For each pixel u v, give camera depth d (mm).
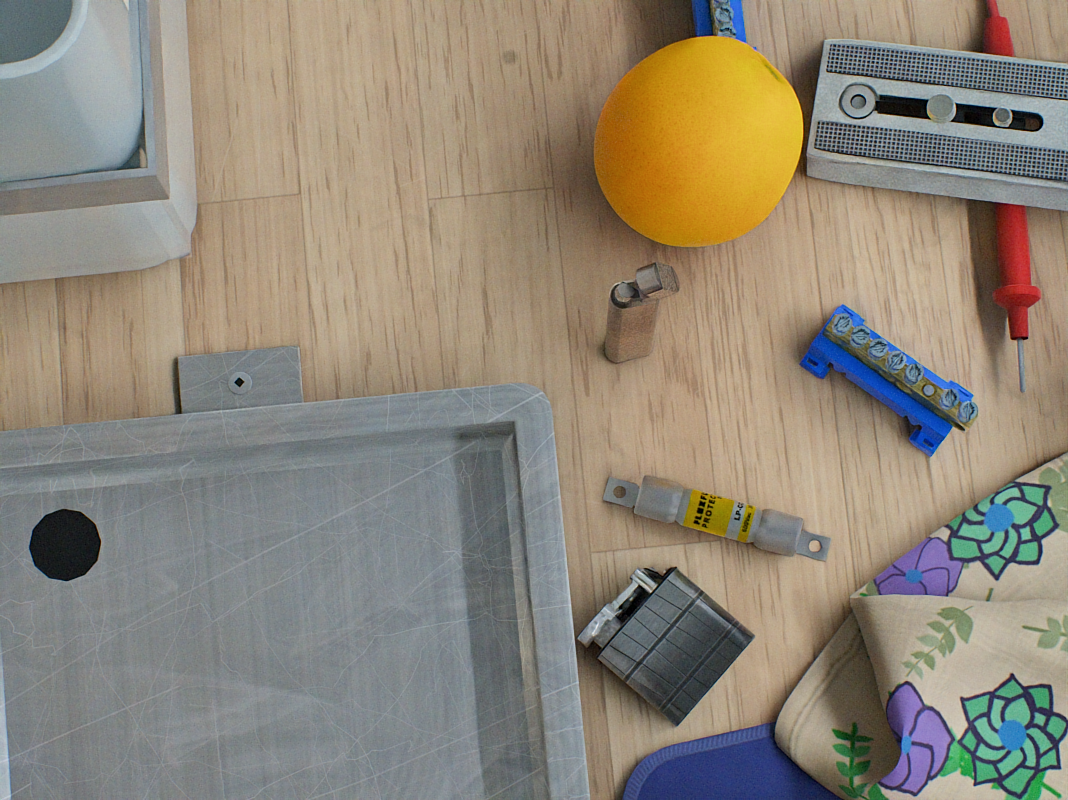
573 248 799
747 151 742
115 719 758
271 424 756
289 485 774
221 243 800
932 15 816
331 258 798
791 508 780
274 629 764
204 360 788
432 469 775
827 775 747
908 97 791
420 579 768
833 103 796
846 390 788
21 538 771
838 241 799
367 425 756
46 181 685
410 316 794
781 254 798
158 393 789
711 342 792
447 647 763
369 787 754
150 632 764
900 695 735
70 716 759
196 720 758
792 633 771
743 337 792
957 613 744
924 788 736
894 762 747
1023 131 781
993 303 794
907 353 790
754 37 814
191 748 756
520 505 769
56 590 767
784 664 769
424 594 767
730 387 788
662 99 743
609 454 784
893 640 745
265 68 813
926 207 801
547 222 801
